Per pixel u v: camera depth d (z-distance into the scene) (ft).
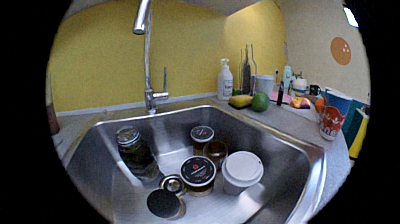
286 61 4.421
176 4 1.044
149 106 0.928
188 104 1.244
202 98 1.511
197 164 0.574
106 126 0.579
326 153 0.186
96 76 0.669
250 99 1.135
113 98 0.870
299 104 0.916
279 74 3.759
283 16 3.875
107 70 0.764
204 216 0.295
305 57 3.511
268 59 2.816
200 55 1.469
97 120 0.543
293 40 3.914
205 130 1.025
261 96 0.926
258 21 2.216
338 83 1.743
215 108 1.163
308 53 3.271
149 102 0.921
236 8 1.253
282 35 3.691
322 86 2.777
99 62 0.663
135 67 0.991
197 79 1.526
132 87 1.013
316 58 2.873
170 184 0.574
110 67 0.783
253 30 2.120
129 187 0.382
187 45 1.319
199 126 1.105
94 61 0.607
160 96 0.992
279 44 3.418
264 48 2.563
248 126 0.752
